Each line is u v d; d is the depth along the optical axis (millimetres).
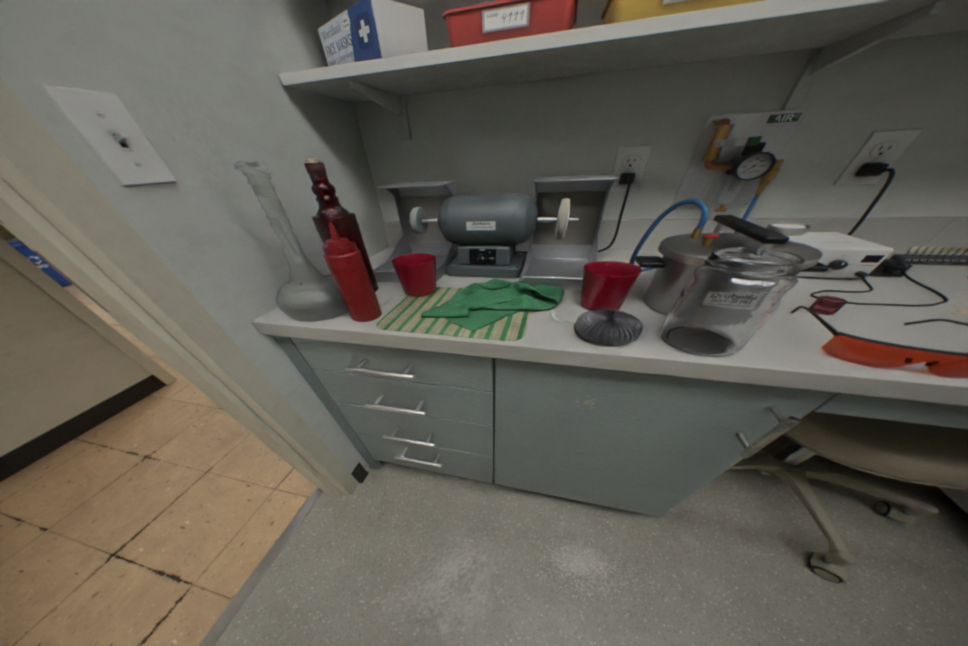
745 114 598
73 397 1283
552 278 601
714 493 955
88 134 338
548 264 754
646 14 420
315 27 608
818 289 557
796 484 844
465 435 736
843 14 379
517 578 790
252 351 578
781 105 581
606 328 416
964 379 338
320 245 708
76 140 333
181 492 1053
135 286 401
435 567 821
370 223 887
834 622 688
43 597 808
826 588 740
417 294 612
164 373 1577
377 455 989
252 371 584
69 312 1237
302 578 814
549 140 705
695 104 607
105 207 362
